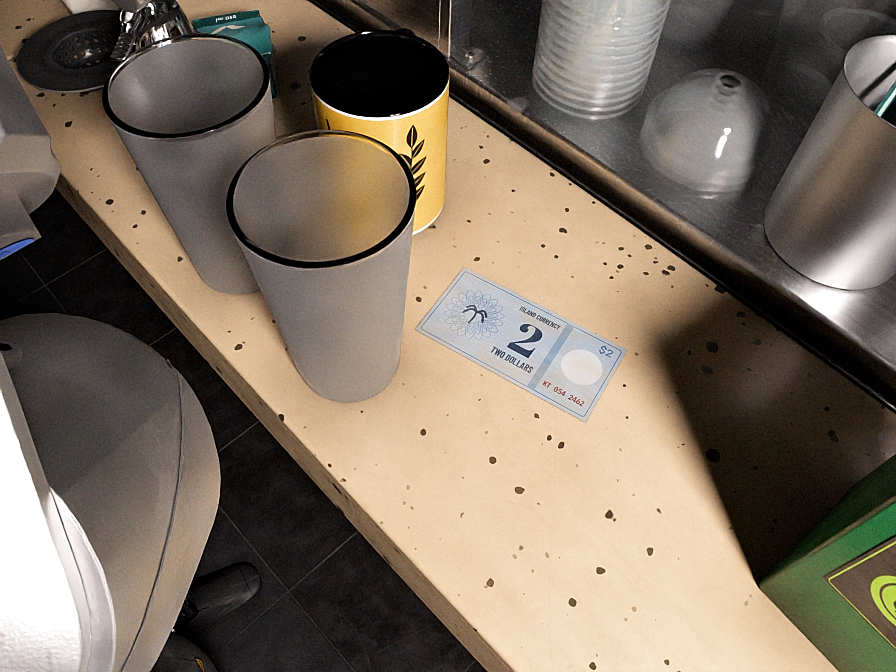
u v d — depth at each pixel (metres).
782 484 0.417
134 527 0.108
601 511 0.405
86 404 0.112
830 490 0.415
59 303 1.502
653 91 0.584
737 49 0.622
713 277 0.515
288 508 1.270
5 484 0.089
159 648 0.123
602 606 0.375
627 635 0.368
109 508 0.103
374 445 0.423
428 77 0.462
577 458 0.422
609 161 0.535
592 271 0.501
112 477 0.107
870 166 0.397
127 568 0.104
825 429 0.438
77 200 0.561
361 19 0.652
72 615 0.095
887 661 0.321
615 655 0.362
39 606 0.092
